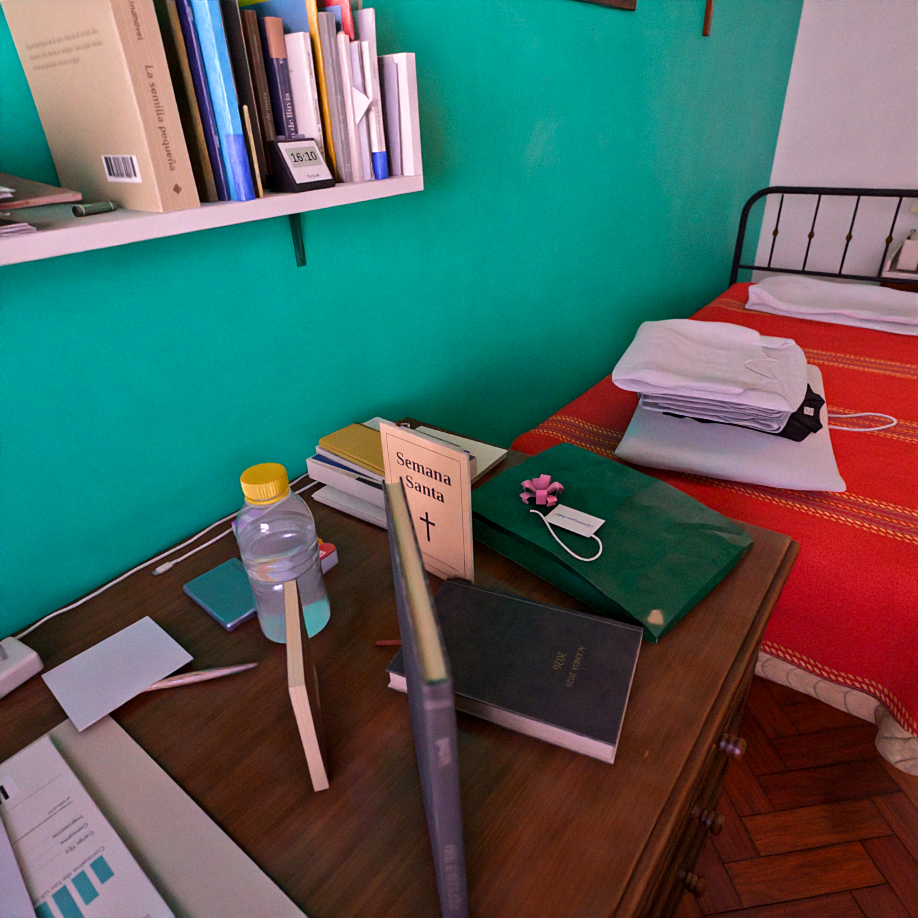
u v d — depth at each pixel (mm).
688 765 590
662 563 780
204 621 777
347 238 1062
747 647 714
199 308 883
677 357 1421
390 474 812
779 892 1131
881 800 1270
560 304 1728
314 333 1061
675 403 1397
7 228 496
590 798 557
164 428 890
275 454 1064
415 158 826
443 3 1092
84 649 744
